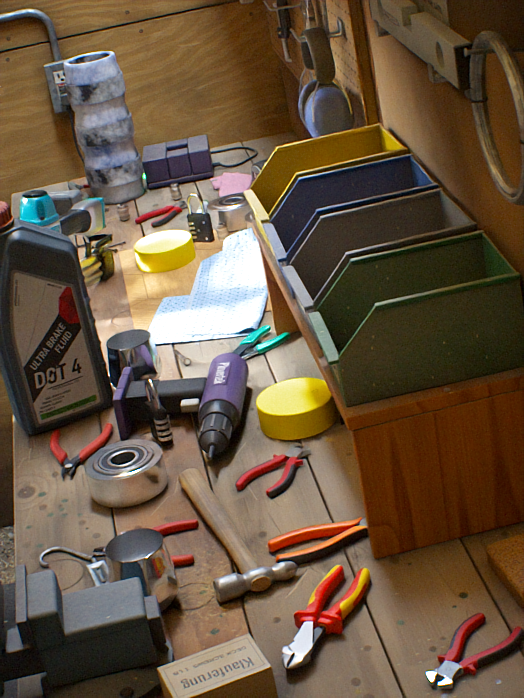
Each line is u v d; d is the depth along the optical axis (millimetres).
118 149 3116
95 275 2734
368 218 1957
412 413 1691
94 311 2635
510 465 1743
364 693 1538
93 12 3303
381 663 1579
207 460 2061
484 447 1727
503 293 1672
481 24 1615
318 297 1825
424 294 1656
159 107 3420
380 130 2275
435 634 1608
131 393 2166
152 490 1981
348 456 2001
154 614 1598
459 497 1748
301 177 2105
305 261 1963
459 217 1888
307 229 1978
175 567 1823
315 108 2344
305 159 2276
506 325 1689
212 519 1870
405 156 2114
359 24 2284
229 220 2862
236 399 2114
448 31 1698
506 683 1510
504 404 1709
